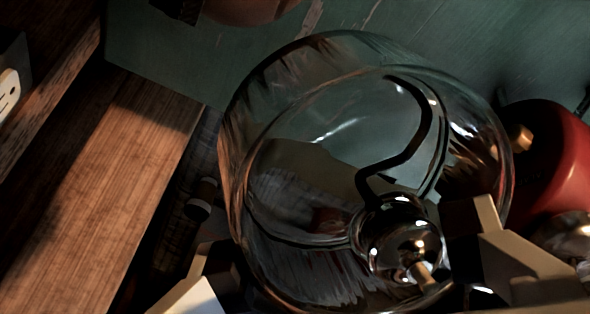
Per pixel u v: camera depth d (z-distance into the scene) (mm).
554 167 267
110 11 388
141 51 416
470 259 134
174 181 1458
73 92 799
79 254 454
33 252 442
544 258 115
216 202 1377
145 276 2183
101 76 829
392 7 317
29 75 330
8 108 312
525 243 120
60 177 730
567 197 263
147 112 544
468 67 340
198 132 1160
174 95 565
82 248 457
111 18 394
